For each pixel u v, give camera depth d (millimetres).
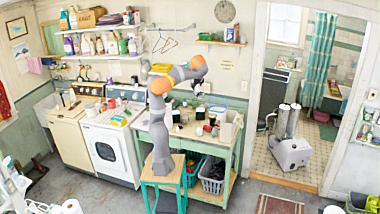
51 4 2655
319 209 2272
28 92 3134
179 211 2369
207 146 2383
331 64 4220
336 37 3882
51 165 3527
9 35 2536
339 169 2622
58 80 3381
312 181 3143
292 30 4205
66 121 2776
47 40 3063
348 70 4136
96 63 3025
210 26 2251
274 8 4117
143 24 2475
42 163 3571
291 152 3075
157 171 2151
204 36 2215
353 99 2097
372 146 2235
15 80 2859
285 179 3192
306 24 3972
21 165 3273
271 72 4048
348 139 2351
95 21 2404
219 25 2214
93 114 2697
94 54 2716
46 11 2763
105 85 3003
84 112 2838
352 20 3576
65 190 3108
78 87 3170
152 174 2209
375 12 1558
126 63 2865
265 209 2814
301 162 3312
